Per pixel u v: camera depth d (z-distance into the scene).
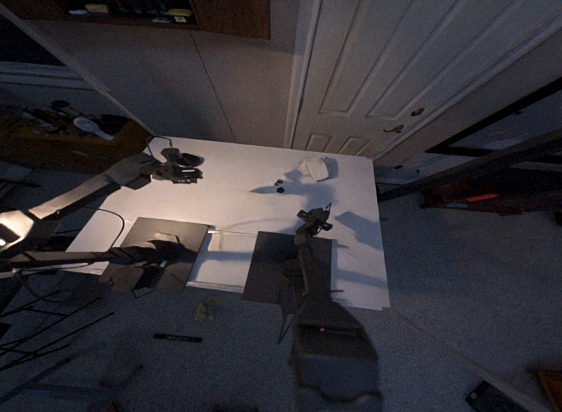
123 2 0.501
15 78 0.853
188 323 1.184
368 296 0.557
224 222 0.665
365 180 0.787
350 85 0.731
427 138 1.034
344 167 0.821
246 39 0.589
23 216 0.224
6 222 0.217
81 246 0.604
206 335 1.156
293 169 0.805
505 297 1.328
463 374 1.101
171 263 0.562
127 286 0.484
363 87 0.742
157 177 0.414
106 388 1.019
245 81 0.756
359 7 0.488
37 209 0.237
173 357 1.096
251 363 1.094
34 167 1.686
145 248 0.511
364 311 1.253
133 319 1.185
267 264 0.572
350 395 0.137
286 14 0.511
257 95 0.827
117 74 0.782
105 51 0.678
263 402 1.012
